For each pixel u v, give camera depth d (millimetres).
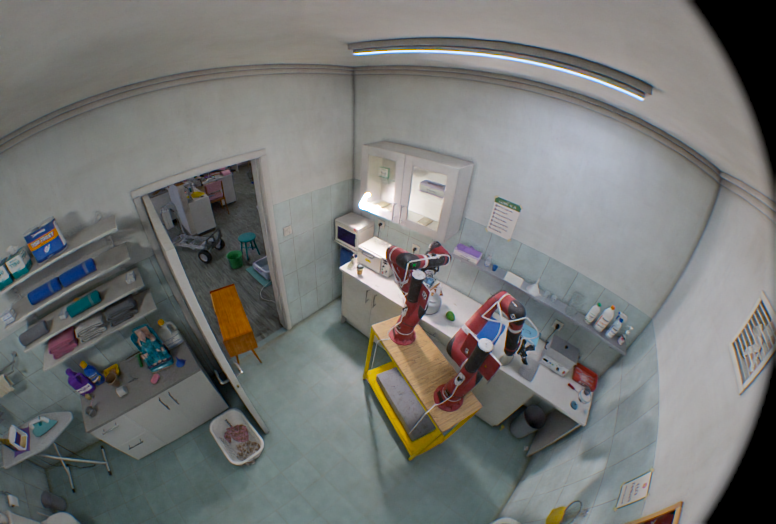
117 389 1519
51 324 1160
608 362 1251
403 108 1890
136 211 1474
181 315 2070
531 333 1727
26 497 814
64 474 1418
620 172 866
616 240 1036
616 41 162
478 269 1888
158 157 1416
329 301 3489
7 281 814
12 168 769
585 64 358
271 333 3128
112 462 1707
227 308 2716
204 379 1909
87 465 1597
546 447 1500
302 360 2814
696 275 473
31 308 981
